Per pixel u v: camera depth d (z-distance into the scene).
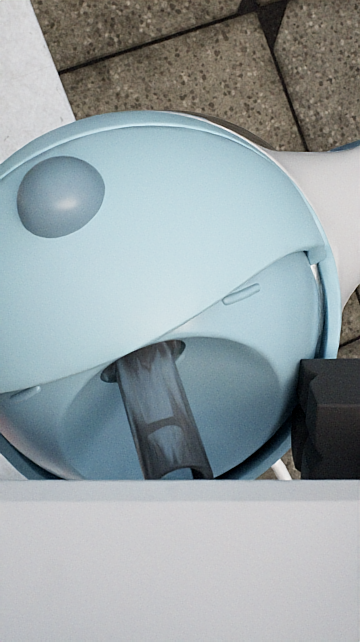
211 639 0.083
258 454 0.168
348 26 1.492
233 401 0.157
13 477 0.581
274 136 1.451
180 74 1.401
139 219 0.136
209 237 0.137
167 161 0.142
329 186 0.181
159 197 0.138
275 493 0.103
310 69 1.471
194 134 0.149
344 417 0.140
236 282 0.137
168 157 0.143
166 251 0.135
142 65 1.382
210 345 0.147
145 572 0.091
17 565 0.091
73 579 0.089
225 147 0.150
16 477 0.581
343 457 0.143
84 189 0.135
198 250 0.136
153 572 0.091
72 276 0.135
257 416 0.157
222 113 1.423
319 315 0.163
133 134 0.147
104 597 0.087
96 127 0.150
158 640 0.083
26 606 0.086
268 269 0.145
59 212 0.135
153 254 0.135
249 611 0.086
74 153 0.145
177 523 0.097
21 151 0.154
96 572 0.090
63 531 0.095
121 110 1.372
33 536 0.095
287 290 0.148
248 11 1.441
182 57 1.402
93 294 0.134
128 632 0.084
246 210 0.142
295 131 1.463
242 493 0.103
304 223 0.150
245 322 0.142
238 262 0.138
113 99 1.368
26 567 0.091
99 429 0.154
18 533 0.095
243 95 1.434
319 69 1.476
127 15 1.374
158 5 1.389
